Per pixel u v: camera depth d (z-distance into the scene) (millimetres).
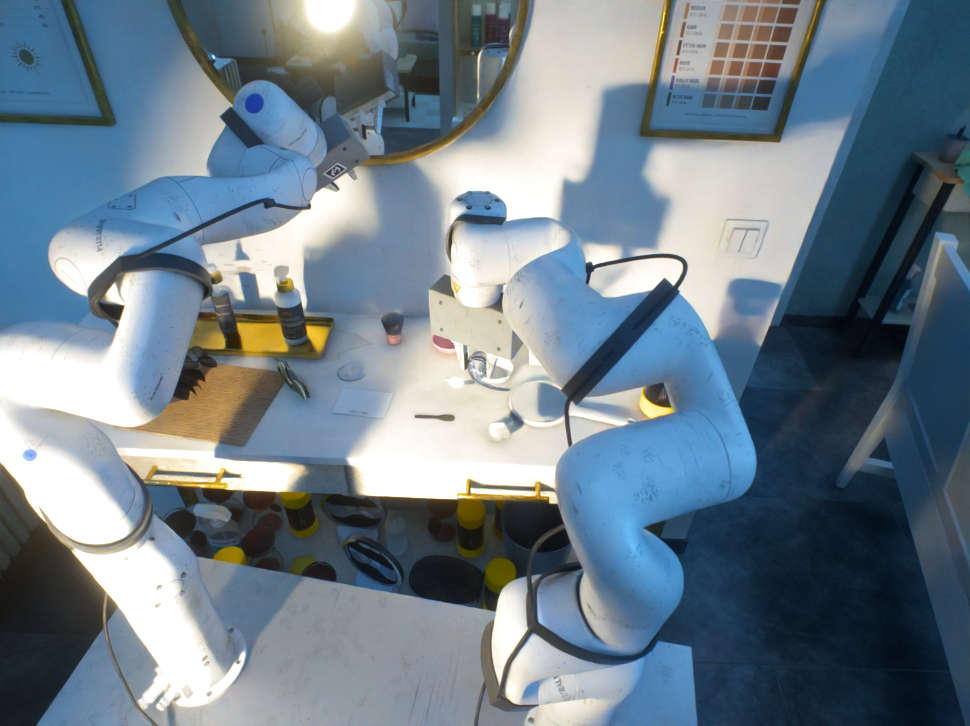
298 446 1079
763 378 2680
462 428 1127
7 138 1173
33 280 1380
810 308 2936
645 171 1184
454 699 903
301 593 1025
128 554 686
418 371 1248
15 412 568
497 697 640
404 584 1622
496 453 1082
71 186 1233
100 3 1022
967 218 2620
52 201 1255
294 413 1142
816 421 2479
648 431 495
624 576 464
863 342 2754
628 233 1268
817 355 2822
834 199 2583
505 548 1544
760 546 2009
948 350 1552
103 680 906
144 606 720
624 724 884
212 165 783
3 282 1386
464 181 1206
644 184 1200
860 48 1036
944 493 1520
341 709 887
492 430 1088
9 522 1744
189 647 819
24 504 1798
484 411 1163
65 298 1410
